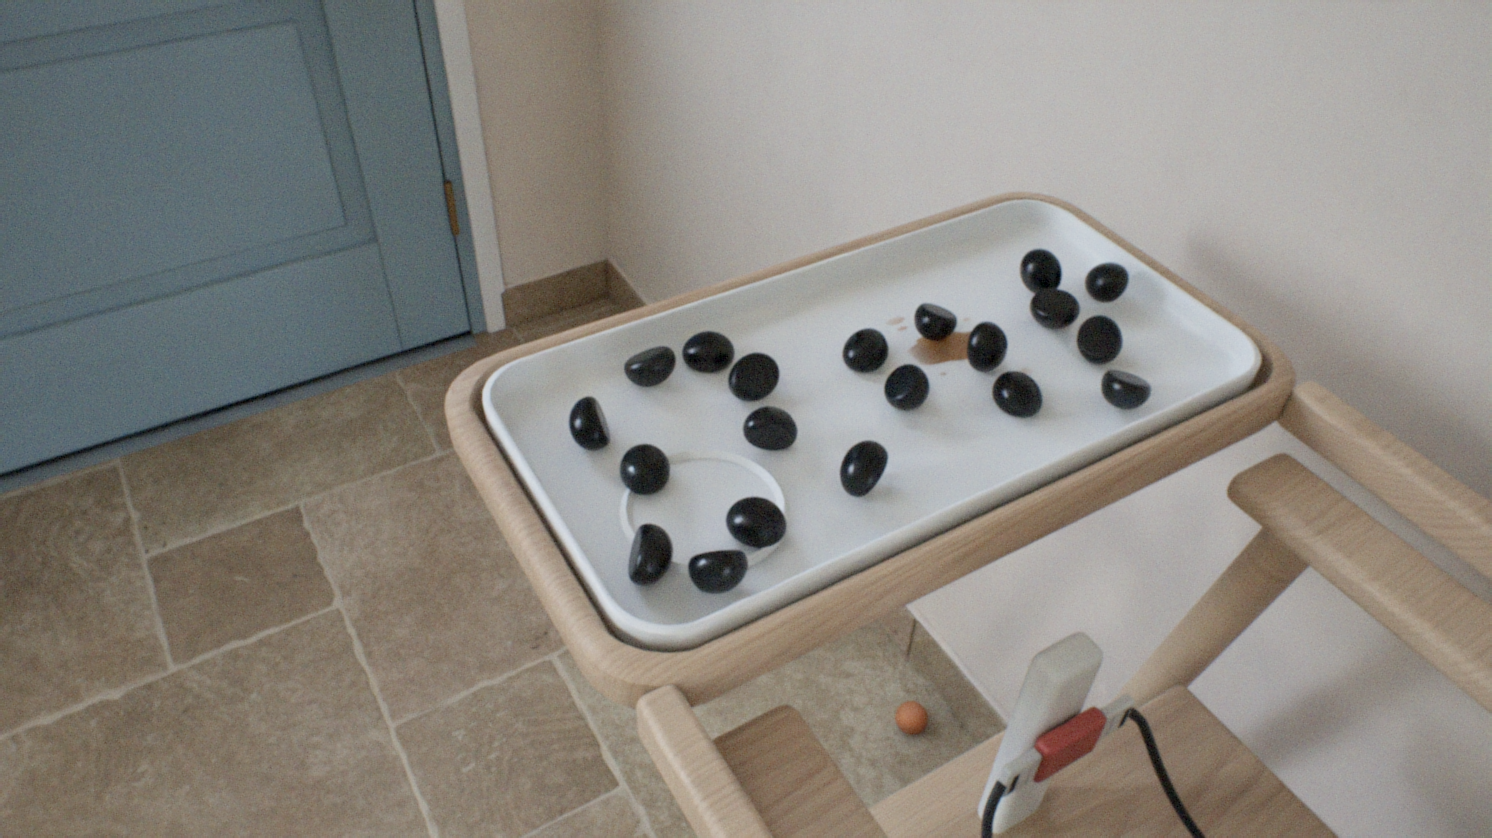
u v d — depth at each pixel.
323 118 1.509
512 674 1.362
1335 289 0.716
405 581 1.460
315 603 1.429
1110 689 1.069
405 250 1.684
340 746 1.280
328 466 1.611
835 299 0.672
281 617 1.411
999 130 0.943
